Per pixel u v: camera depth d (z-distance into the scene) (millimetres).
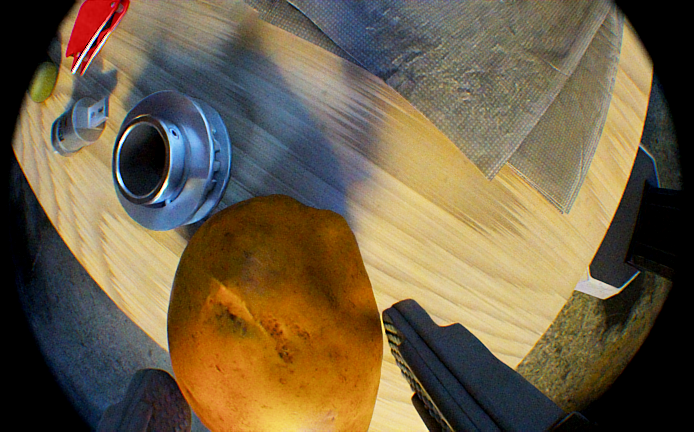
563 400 882
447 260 132
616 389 858
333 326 80
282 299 75
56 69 131
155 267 145
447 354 61
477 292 132
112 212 144
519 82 110
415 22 110
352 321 86
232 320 69
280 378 68
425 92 113
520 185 125
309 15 103
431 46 110
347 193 132
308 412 69
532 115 110
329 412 73
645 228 509
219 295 70
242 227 81
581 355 854
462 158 126
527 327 132
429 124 126
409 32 111
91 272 151
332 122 129
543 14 105
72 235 150
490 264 130
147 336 983
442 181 128
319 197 133
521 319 132
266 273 75
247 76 129
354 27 111
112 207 143
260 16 120
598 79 106
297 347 73
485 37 110
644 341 819
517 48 109
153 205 118
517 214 127
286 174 133
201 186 116
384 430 146
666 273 391
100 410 1145
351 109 128
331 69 126
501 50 110
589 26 99
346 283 91
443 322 135
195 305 70
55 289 1036
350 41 113
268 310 72
